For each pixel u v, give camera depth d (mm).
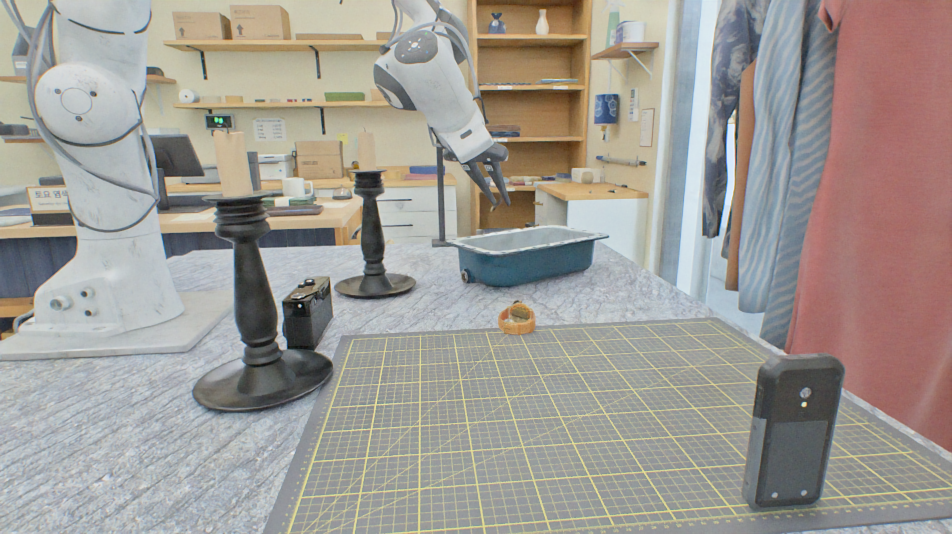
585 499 431
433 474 466
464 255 1063
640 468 469
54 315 797
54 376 677
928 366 885
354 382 641
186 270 1208
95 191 754
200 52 3368
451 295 989
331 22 3408
